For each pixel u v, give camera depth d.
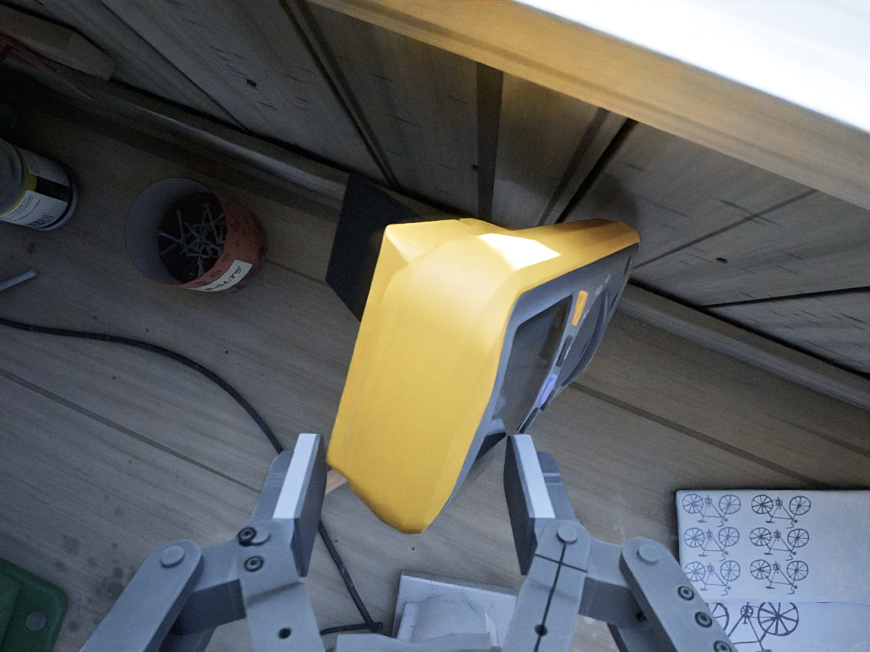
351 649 0.104
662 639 0.108
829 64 0.114
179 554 0.118
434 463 0.132
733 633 0.474
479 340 0.120
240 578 0.115
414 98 0.231
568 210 0.319
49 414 0.534
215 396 0.521
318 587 0.511
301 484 0.143
